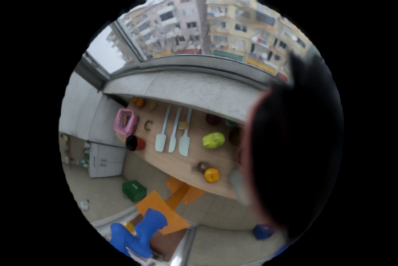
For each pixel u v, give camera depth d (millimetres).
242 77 267
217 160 384
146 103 502
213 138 266
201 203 1030
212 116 358
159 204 406
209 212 980
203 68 295
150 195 424
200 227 849
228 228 853
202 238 606
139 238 120
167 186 1120
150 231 207
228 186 352
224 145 394
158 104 485
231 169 368
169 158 410
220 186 357
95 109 485
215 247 431
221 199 1014
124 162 1297
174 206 560
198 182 372
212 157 390
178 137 426
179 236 866
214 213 968
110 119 780
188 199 1050
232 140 371
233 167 369
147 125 464
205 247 428
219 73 295
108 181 771
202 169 383
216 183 362
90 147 502
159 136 423
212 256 255
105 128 724
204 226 890
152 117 470
